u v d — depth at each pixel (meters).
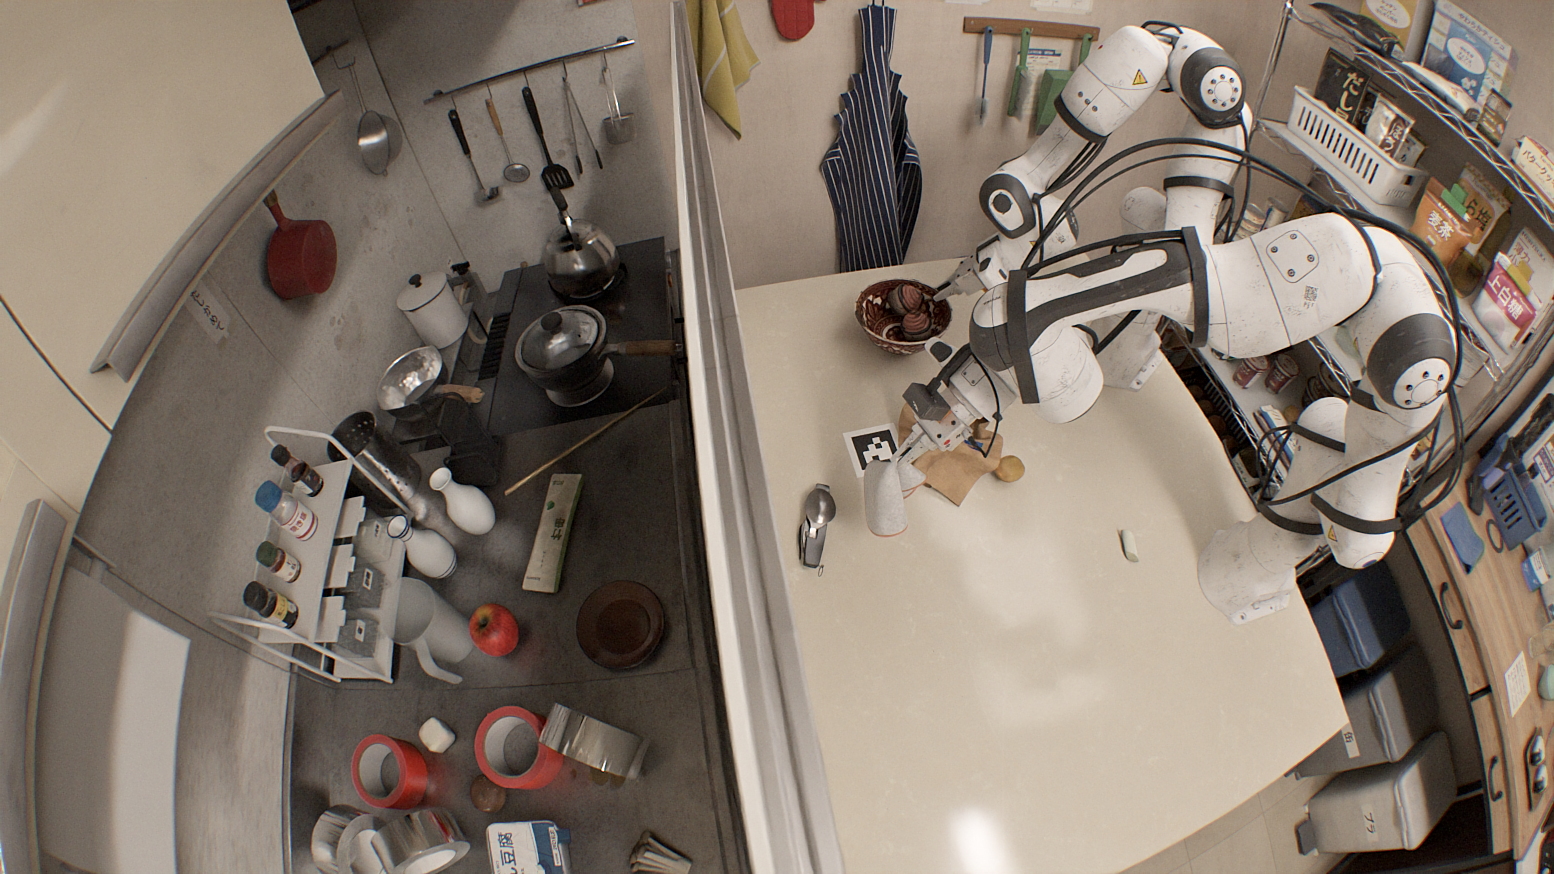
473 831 0.534
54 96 0.091
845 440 1.025
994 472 0.958
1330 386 1.091
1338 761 0.824
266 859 0.368
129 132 0.176
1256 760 0.573
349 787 0.551
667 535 0.796
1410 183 0.693
